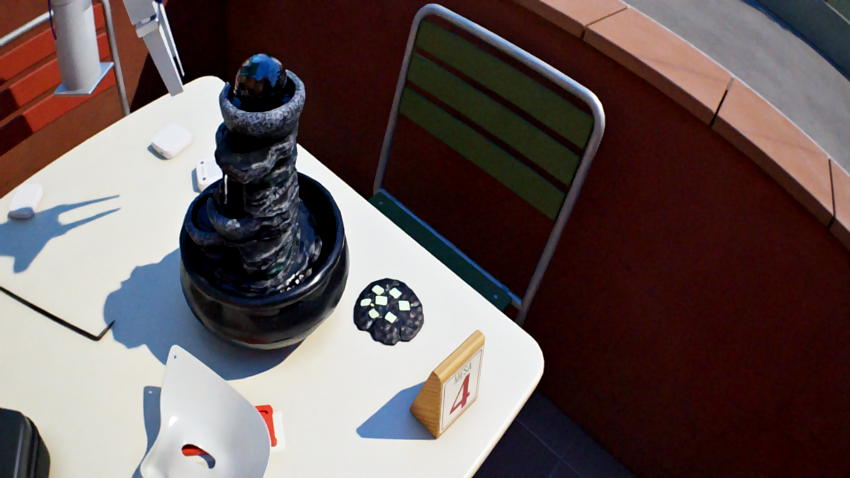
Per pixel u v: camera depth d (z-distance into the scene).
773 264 0.801
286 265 0.502
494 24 1.060
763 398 0.906
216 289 0.464
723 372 0.970
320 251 0.569
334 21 1.420
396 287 0.635
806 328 0.778
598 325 1.194
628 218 1.021
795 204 0.726
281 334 0.490
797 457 0.868
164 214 0.654
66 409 0.437
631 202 1.001
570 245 1.163
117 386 0.475
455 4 1.107
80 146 0.717
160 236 0.627
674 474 1.182
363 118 1.510
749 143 0.744
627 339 1.144
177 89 0.559
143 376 0.492
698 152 0.847
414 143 1.399
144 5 0.441
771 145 0.755
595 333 1.211
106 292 0.550
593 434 1.355
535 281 1.035
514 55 0.923
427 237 1.139
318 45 1.518
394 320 0.601
